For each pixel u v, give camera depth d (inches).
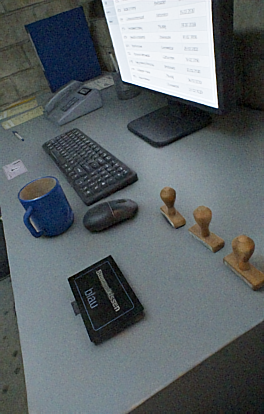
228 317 13.90
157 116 34.65
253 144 25.21
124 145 32.10
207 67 22.30
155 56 28.32
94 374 13.49
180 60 24.98
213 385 15.47
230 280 15.42
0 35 59.00
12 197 29.40
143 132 32.11
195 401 15.41
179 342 13.59
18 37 60.32
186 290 15.63
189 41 22.82
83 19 56.27
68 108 43.86
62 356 14.59
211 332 13.56
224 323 13.73
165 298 15.59
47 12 60.45
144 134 31.62
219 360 14.41
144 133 31.83
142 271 17.43
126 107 41.95
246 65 29.39
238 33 28.63
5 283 63.06
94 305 15.64
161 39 26.12
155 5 24.72
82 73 60.60
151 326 14.57
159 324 14.54
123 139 33.44
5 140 44.75
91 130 38.46
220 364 14.67
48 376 14.00
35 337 15.87
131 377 12.96
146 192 23.82
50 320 16.47
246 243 13.76
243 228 18.01
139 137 32.69
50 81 58.78
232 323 13.64
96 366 13.75
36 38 54.50
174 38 24.36
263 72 27.97
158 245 18.75
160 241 18.99
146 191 23.94
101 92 51.95
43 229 21.67
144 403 12.28
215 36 20.24
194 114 32.18
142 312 14.83
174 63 25.98
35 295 18.23
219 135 28.07
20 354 48.74
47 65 57.26
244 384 17.22
